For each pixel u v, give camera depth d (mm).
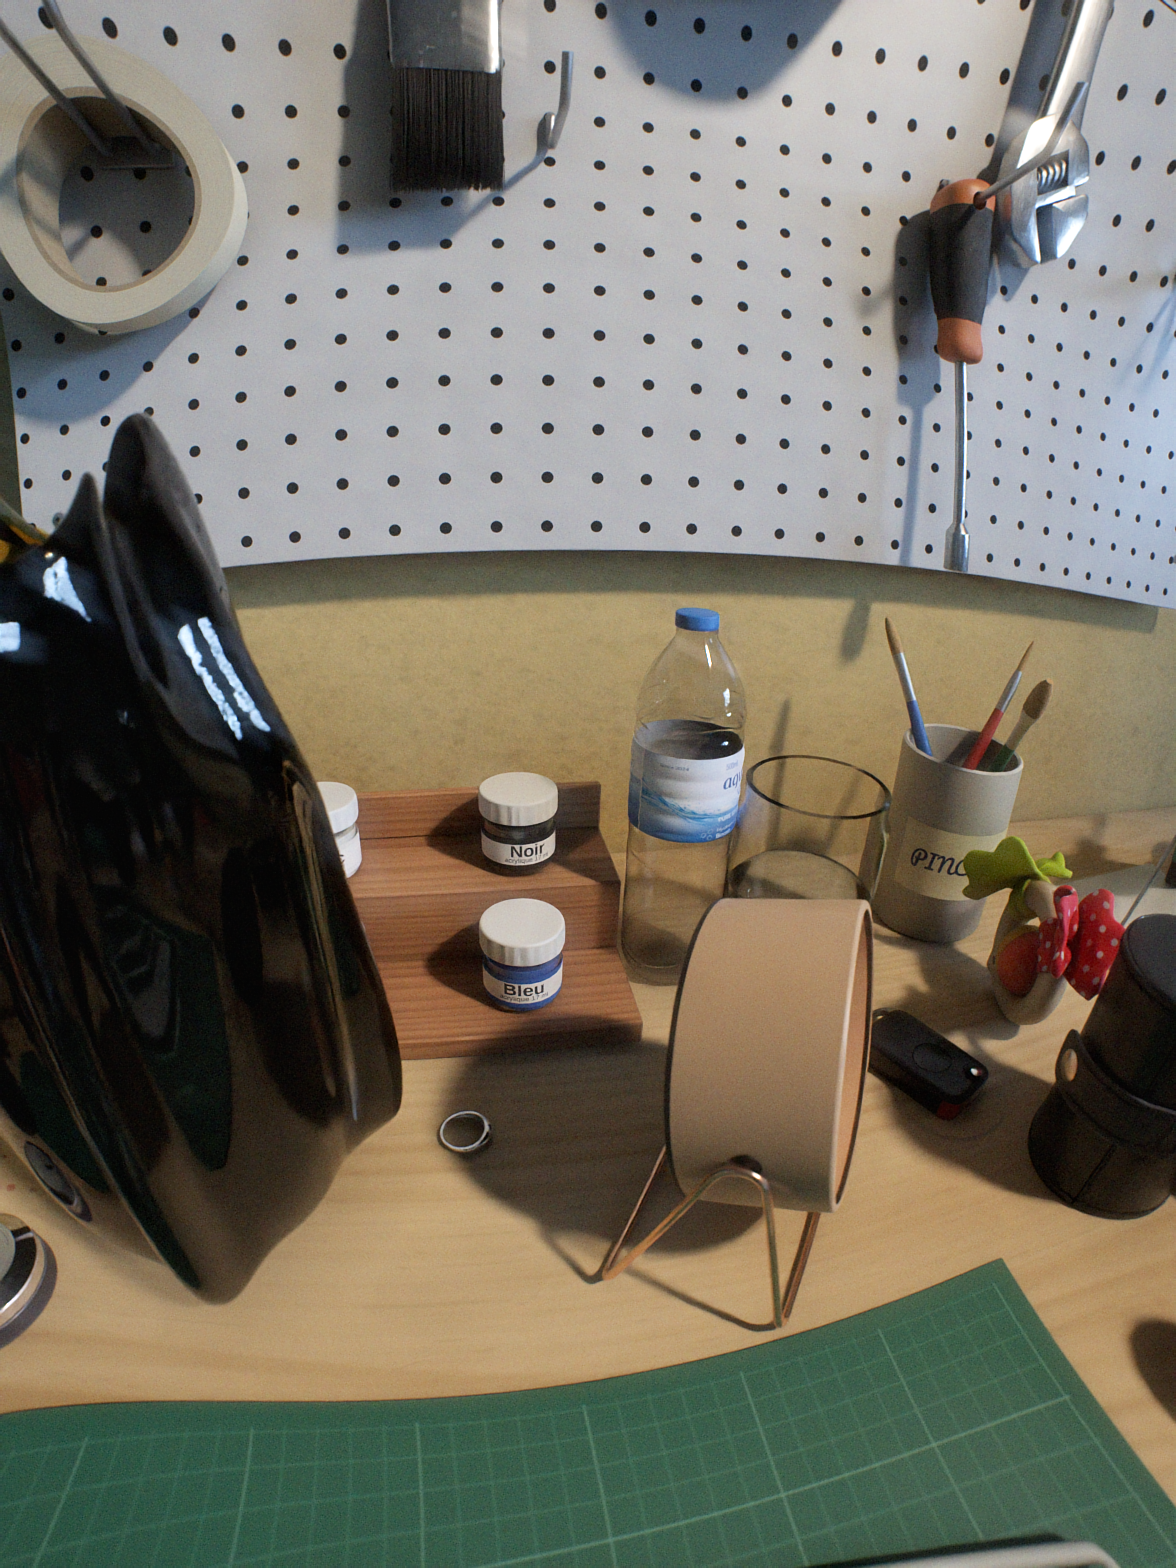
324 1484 153
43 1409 163
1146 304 344
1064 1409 163
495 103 250
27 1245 197
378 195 286
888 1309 201
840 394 361
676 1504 151
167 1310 199
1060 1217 224
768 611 438
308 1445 163
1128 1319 186
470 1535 145
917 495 391
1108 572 426
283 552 364
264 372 321
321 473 350
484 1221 250
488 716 444
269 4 243
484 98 250
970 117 292
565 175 292
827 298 334
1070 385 364
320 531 363
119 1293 201
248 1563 138
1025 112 293
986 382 361
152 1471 152
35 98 224
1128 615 470
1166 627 479
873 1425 165
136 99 228
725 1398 180
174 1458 155
